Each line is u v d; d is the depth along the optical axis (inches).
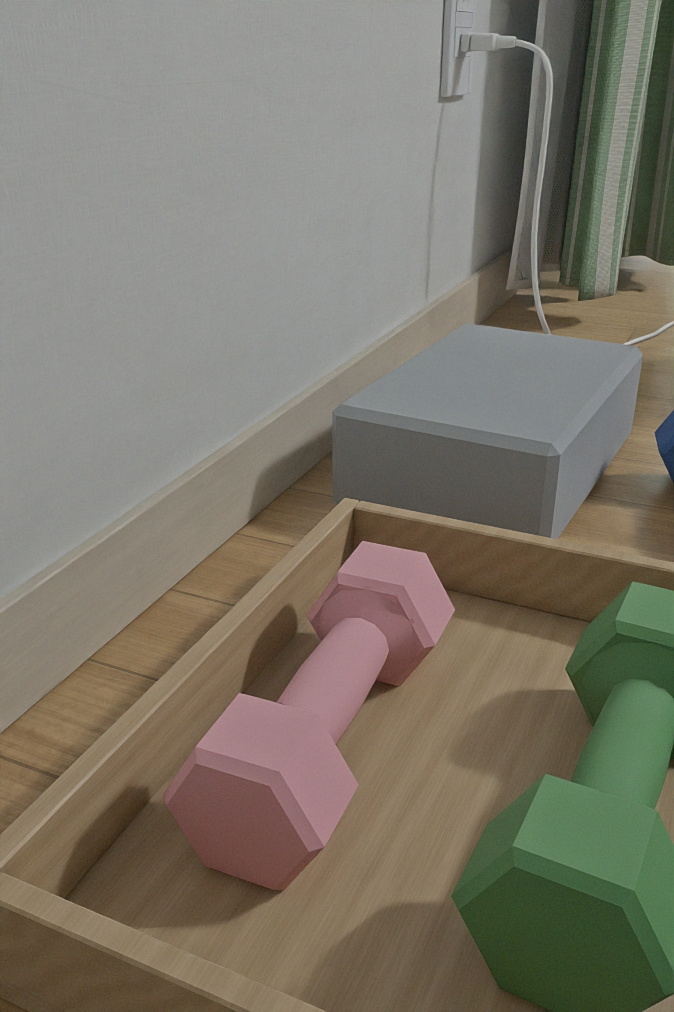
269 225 22.72
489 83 36.63
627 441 28.76
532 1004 11.53
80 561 17.81
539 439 21.27
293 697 14.41
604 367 25.97
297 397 25.63
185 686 15.01
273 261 23.25
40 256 15.76
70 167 16.02
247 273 22.18
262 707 13.31
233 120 20.40
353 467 23.72
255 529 23.67
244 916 12.72
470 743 15.84
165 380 19.86
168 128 18.33
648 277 48.84
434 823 14.22
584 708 15.85
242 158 21.03
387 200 29.29
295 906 12.86
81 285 16.84
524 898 10.76
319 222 25.19
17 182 14.97
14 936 11.21
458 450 22.04
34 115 15.04
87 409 17.65
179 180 18.99
